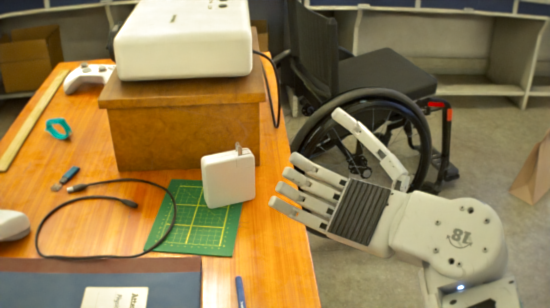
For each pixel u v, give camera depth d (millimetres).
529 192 2005
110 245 701
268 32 2765
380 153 589
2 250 680
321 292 1608
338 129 1654
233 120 827
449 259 453
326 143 2286
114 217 757
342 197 593
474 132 2534
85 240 709
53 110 1078
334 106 1551
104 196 795
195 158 862
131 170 866
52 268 628
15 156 905
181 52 776
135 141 834
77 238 712
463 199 468
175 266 641
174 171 868
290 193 598
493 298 429
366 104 1552
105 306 577
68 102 1112
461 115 2700
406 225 490
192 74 800
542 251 1736
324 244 1810
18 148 923
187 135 836
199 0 940
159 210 769
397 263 1719
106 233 724
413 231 483
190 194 806
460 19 3006
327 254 1765
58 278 613
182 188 820
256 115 826
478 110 2759
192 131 833
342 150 1816
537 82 3161
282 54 1920
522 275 1635
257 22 2878
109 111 800
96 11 2812
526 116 2708
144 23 815
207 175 735
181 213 763
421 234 477
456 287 478
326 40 1547
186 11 872
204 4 912
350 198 585
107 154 915
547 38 3104
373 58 1910
